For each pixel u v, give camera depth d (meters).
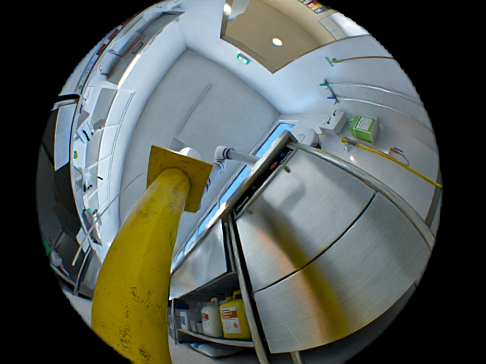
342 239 0.191
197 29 0.549
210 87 1.785
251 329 0.208
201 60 1.421
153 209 0.203
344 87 0.556
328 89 0.753
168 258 0.171
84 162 0.729
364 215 0.167
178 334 0.489
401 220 0.078
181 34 0.657
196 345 0.340
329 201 0.262
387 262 0.074
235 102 2.063
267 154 0.547
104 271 0.066
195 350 0.300
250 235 0.455
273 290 0.255
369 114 0.537
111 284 0.058
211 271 0.487
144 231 0.155
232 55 1.093
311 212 0.295
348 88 0.525
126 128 1.503
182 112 1.961
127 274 0.085
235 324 0.313
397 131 0.304
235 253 0.484
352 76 0.371
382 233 0.113
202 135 2.303
